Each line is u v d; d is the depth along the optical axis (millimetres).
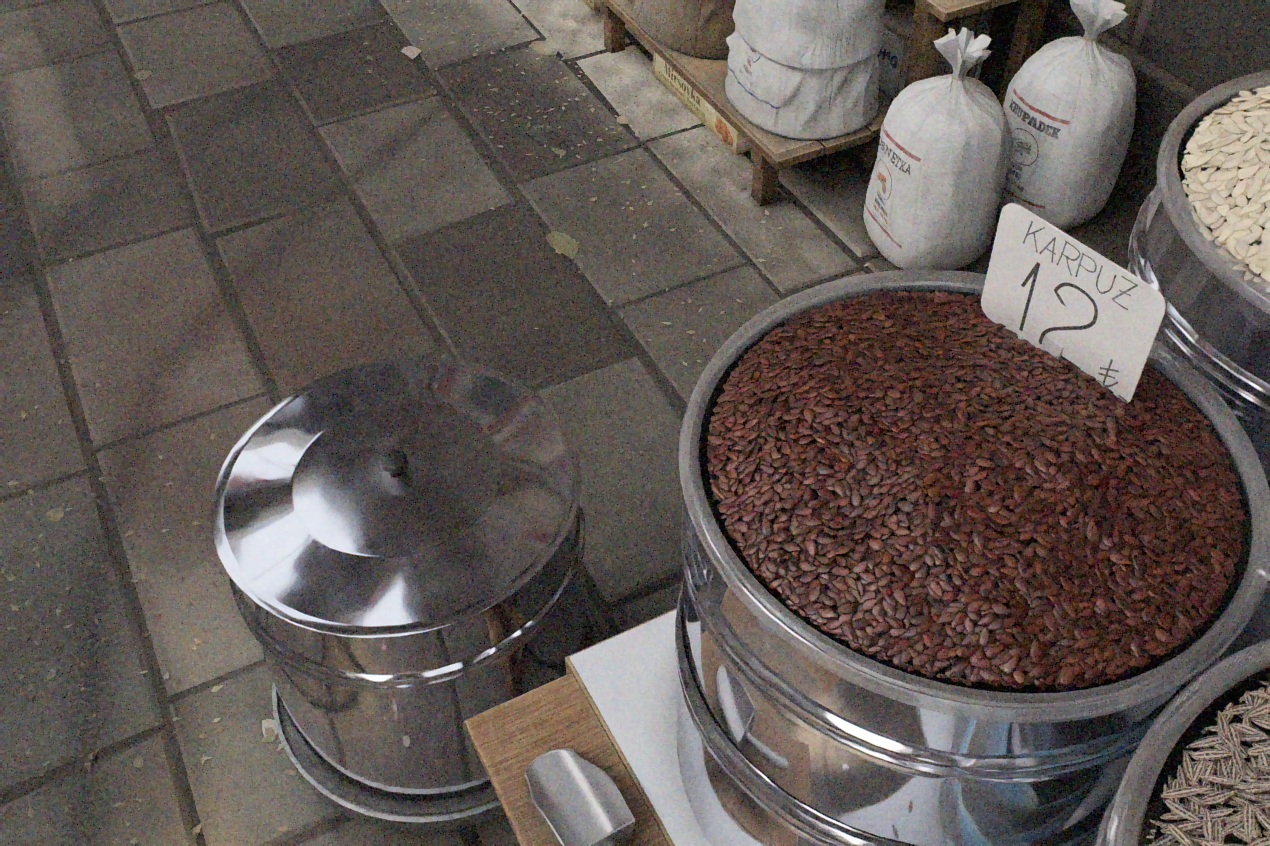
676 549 2021
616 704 1270
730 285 2488
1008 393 925
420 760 1488
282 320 2412
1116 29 2561
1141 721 842
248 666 1869
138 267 2527
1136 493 873
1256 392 992
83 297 2461
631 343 2374
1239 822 642
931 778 850
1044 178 2505
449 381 1543
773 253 2562
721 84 2718
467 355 2345
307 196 2697
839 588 826
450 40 3169
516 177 2751
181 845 1667
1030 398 919
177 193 2705
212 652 1881
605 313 2425
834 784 915
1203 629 968
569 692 1284
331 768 1570
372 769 1515
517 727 1256
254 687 1839
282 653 1371
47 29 3205
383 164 2782
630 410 2243
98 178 2744
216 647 1888
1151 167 2605
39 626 1914
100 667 1863
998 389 926
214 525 1390
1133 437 903
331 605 1310
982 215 2410
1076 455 874
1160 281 1069
